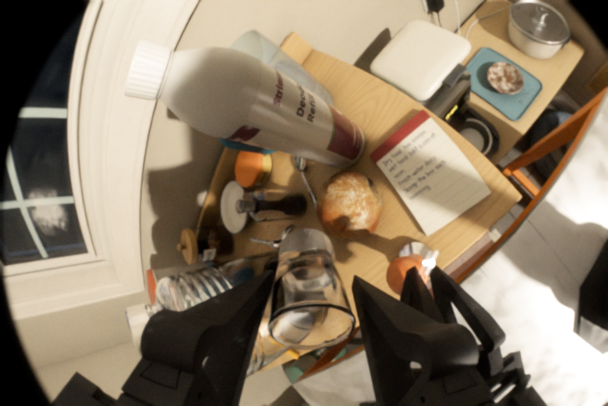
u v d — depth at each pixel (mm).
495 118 458
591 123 115
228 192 465
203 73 88
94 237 336
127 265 411
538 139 567
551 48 238
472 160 203
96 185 270
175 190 400
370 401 365
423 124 224
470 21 405
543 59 299
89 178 249
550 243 178
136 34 122
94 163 240
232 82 101
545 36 224
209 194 454
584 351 126
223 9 178
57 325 267
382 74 345
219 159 429
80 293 309
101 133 217
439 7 312
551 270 177
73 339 355
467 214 215
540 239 187
